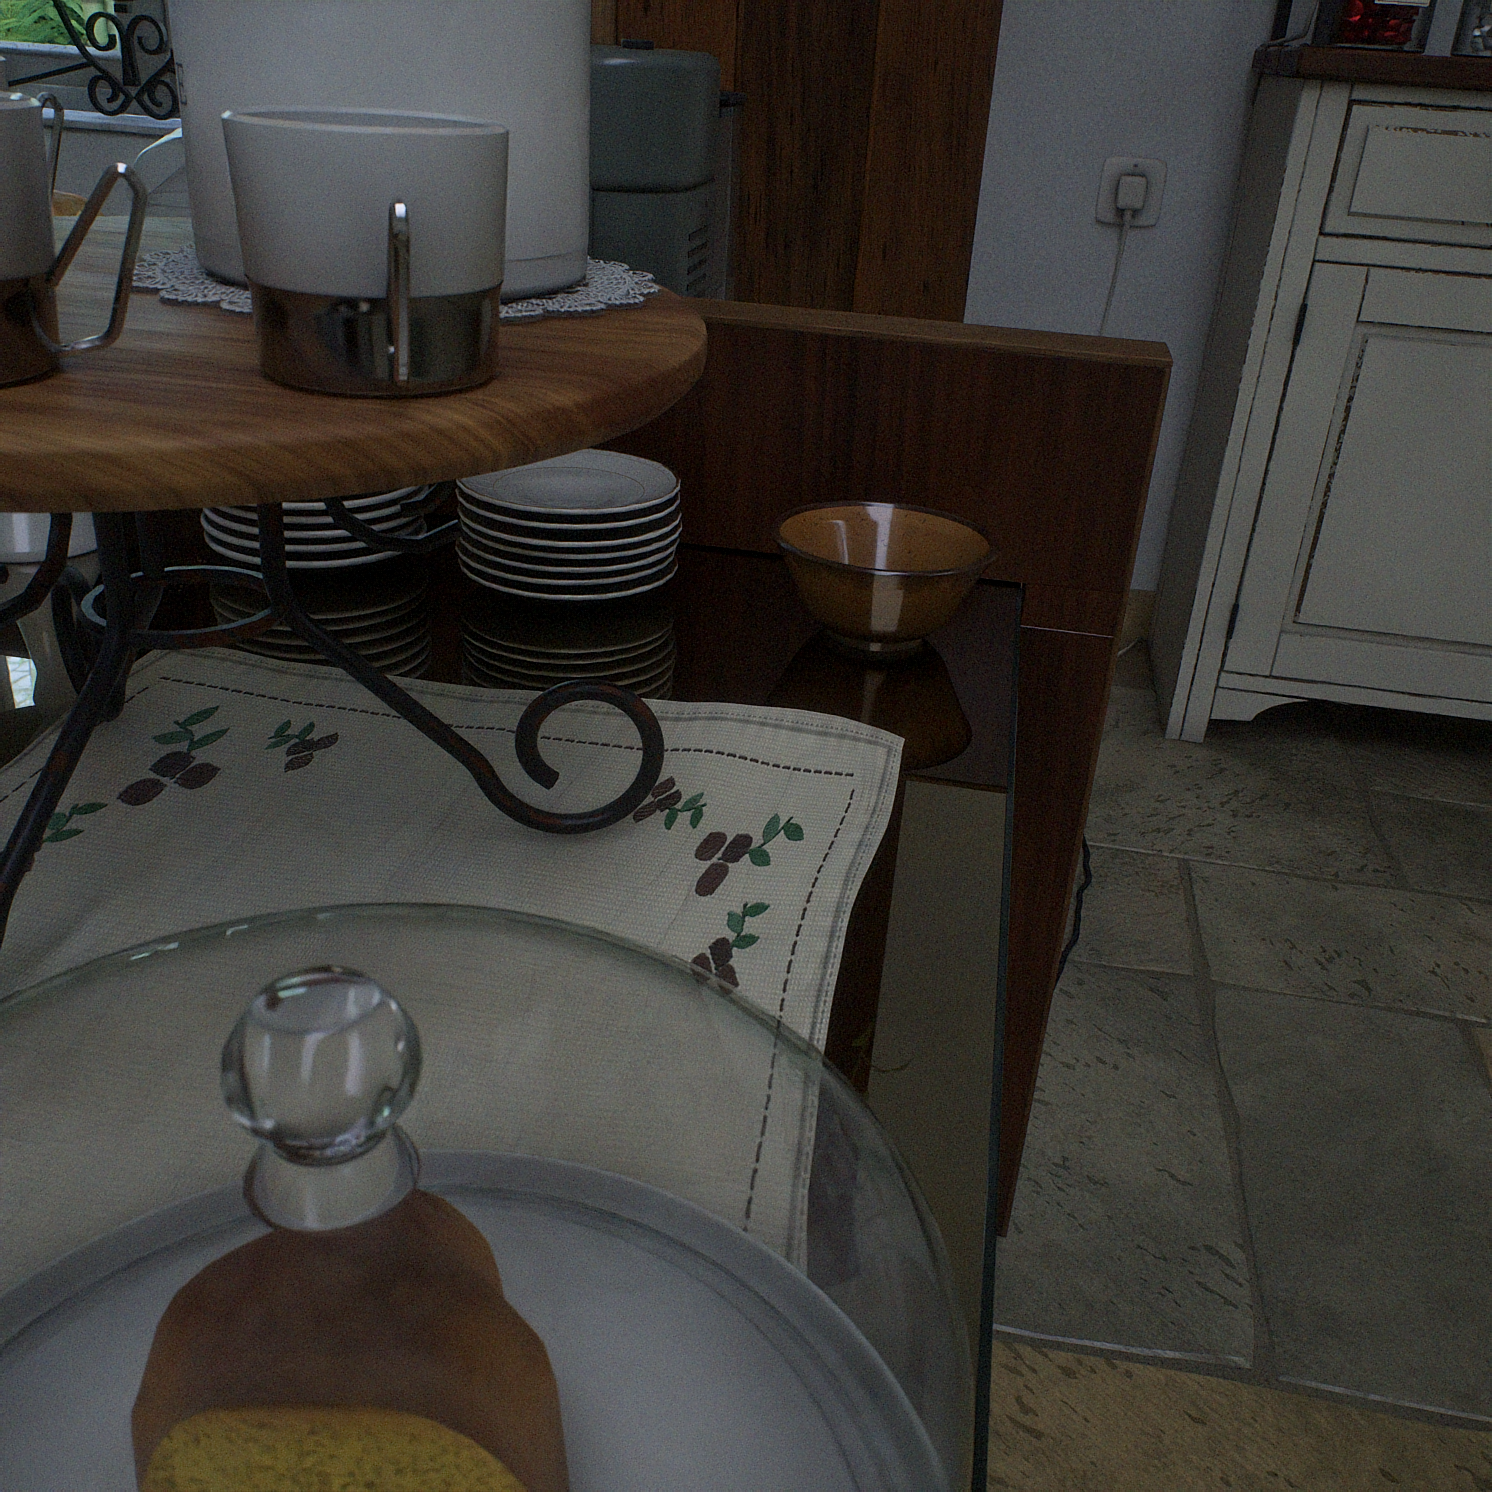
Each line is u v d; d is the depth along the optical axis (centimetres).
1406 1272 105.6
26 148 30.1
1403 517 168.1
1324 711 197.1
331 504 46.2
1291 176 154.9
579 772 59.1
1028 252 197.0
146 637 44.3
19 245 30.4
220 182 41.1
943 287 145.3
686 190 87.0
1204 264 193.6
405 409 31.9
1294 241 157.6
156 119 214.0
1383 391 162.5
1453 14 176.4
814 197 134.0
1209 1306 101.6
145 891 49.3
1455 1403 95.5
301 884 50.3
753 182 130.3
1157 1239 107.0
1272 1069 125.9
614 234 84.9
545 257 43.5
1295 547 171.7
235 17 38.6
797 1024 44.7
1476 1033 132.6
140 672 64.2
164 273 43.9
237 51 39.0
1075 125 189.2
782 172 131.3
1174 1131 117.9
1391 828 167.5
